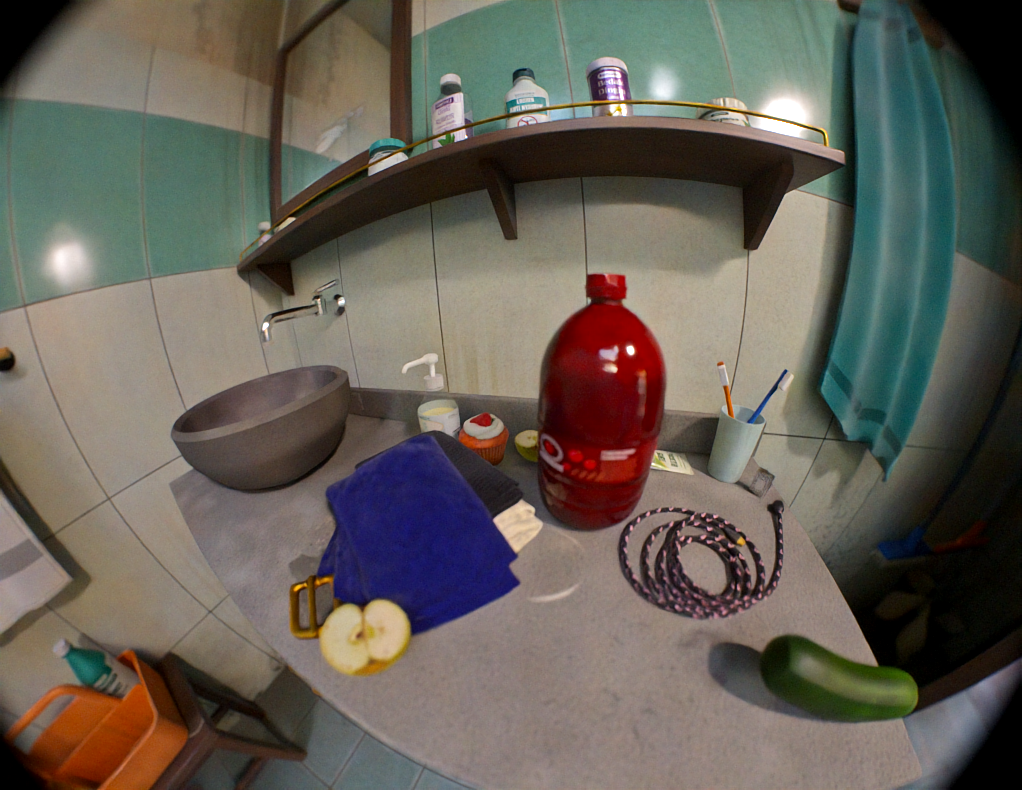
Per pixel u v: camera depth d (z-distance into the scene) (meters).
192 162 0.235
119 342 0.217
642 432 0.204
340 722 0.400
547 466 0.260
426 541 0.208
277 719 0.347
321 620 0.171
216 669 0.311
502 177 0.274
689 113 0.184
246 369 0.519
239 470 0.249
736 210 0.225
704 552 0.210
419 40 0.214
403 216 0.393
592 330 0.199
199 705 0.162
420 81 0.261
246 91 0.244
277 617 0.162
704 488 0.297
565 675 0.136
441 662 0.150
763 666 0.080
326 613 0.179
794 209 0.182
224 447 0.227
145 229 0.207
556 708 0.113
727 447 0.284
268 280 0.487
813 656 0.059
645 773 0.061
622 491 0.228
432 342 0.480
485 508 0.252
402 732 0.097
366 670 0.120
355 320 0.521
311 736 0.336
